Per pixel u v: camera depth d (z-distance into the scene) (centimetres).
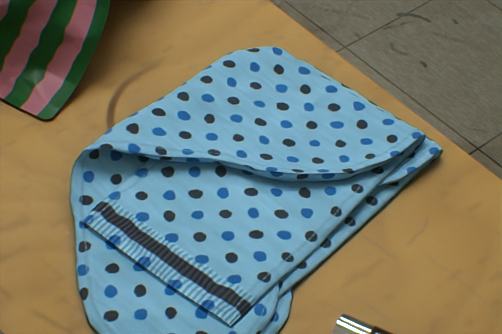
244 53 56.0
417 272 49.4
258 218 49.5
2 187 51.0
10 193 50.8
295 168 51.2
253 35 59.5
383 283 48.8
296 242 49.2
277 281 47.4
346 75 57.9
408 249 50.2
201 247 48.2
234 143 51.9
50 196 50.8
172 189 50.3
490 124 181.1
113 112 54.7
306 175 50.7
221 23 60.0
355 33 194.3
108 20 59.5
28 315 46.3
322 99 55.1
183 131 51.9
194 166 51.2
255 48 56.4
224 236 48.8
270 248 48.6
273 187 50.8
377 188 52.2
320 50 59.1
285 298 47.5
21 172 51.7
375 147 52.8
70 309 46.7
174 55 58.0
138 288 46.9
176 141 51.4
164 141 51.1
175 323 45.9
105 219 48.9
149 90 56.1
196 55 58.1
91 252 48.2
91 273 47.5
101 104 55.1
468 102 184.3
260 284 47.1
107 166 50.9
